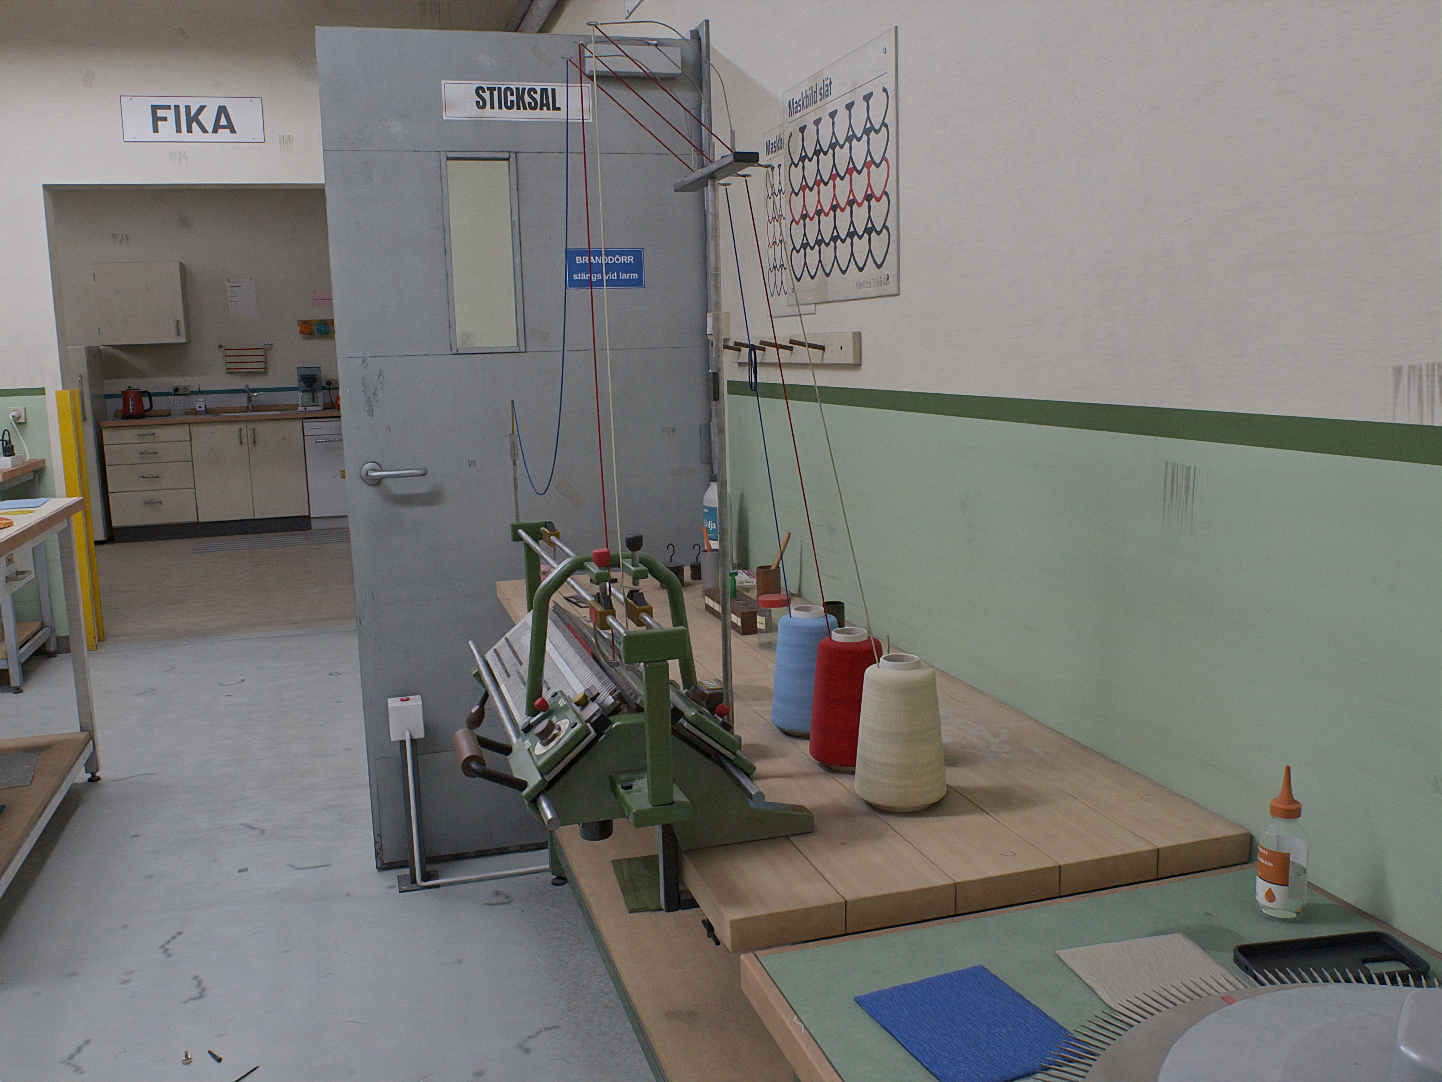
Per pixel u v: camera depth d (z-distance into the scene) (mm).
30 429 5514
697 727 1307
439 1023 2446
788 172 2595
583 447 3171
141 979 2641
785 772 1597
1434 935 1131
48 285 5454
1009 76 1740
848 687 1568
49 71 5334
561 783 1302
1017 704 1849
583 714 1326
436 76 2942
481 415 3086
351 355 2978
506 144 3011
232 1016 2485
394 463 3043
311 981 2622
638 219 3129
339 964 2694
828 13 2342
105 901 3032
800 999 1078
